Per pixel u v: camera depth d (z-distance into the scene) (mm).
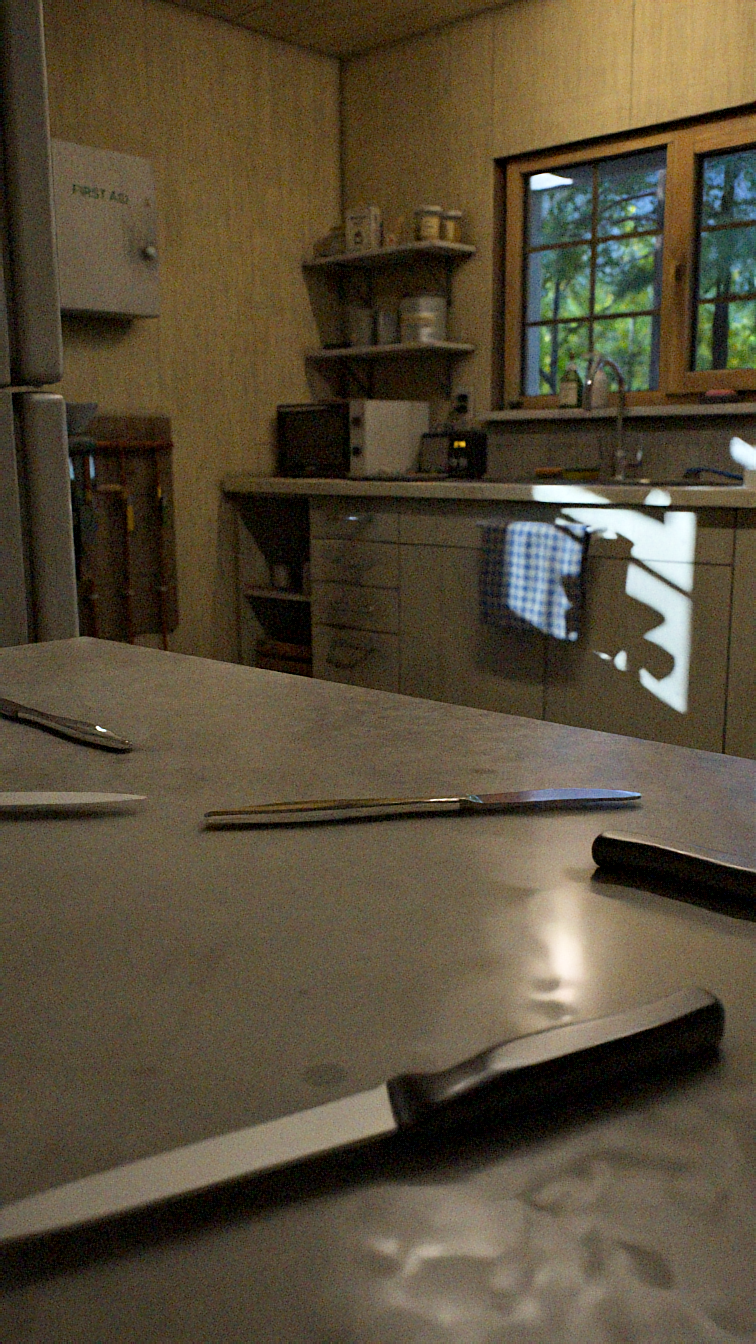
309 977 370
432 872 461
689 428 3467
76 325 3549
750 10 3173
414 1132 274
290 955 386
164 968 377
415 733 684
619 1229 250
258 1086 307
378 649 3688
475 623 3402
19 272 1153
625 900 431
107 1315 226
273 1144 268
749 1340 219
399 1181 267
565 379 3673
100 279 3419
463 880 452
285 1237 248
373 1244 246
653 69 3388
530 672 3292
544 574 3099
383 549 3610
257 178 3988
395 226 3972
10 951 391
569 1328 222
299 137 4102
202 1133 286
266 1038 332
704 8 3259
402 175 4077
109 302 3451
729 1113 293
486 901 431
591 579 3108
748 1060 318
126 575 3729
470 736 676
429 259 4040
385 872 461
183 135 3746
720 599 2862
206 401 3948
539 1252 243
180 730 696
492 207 3848
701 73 3292
